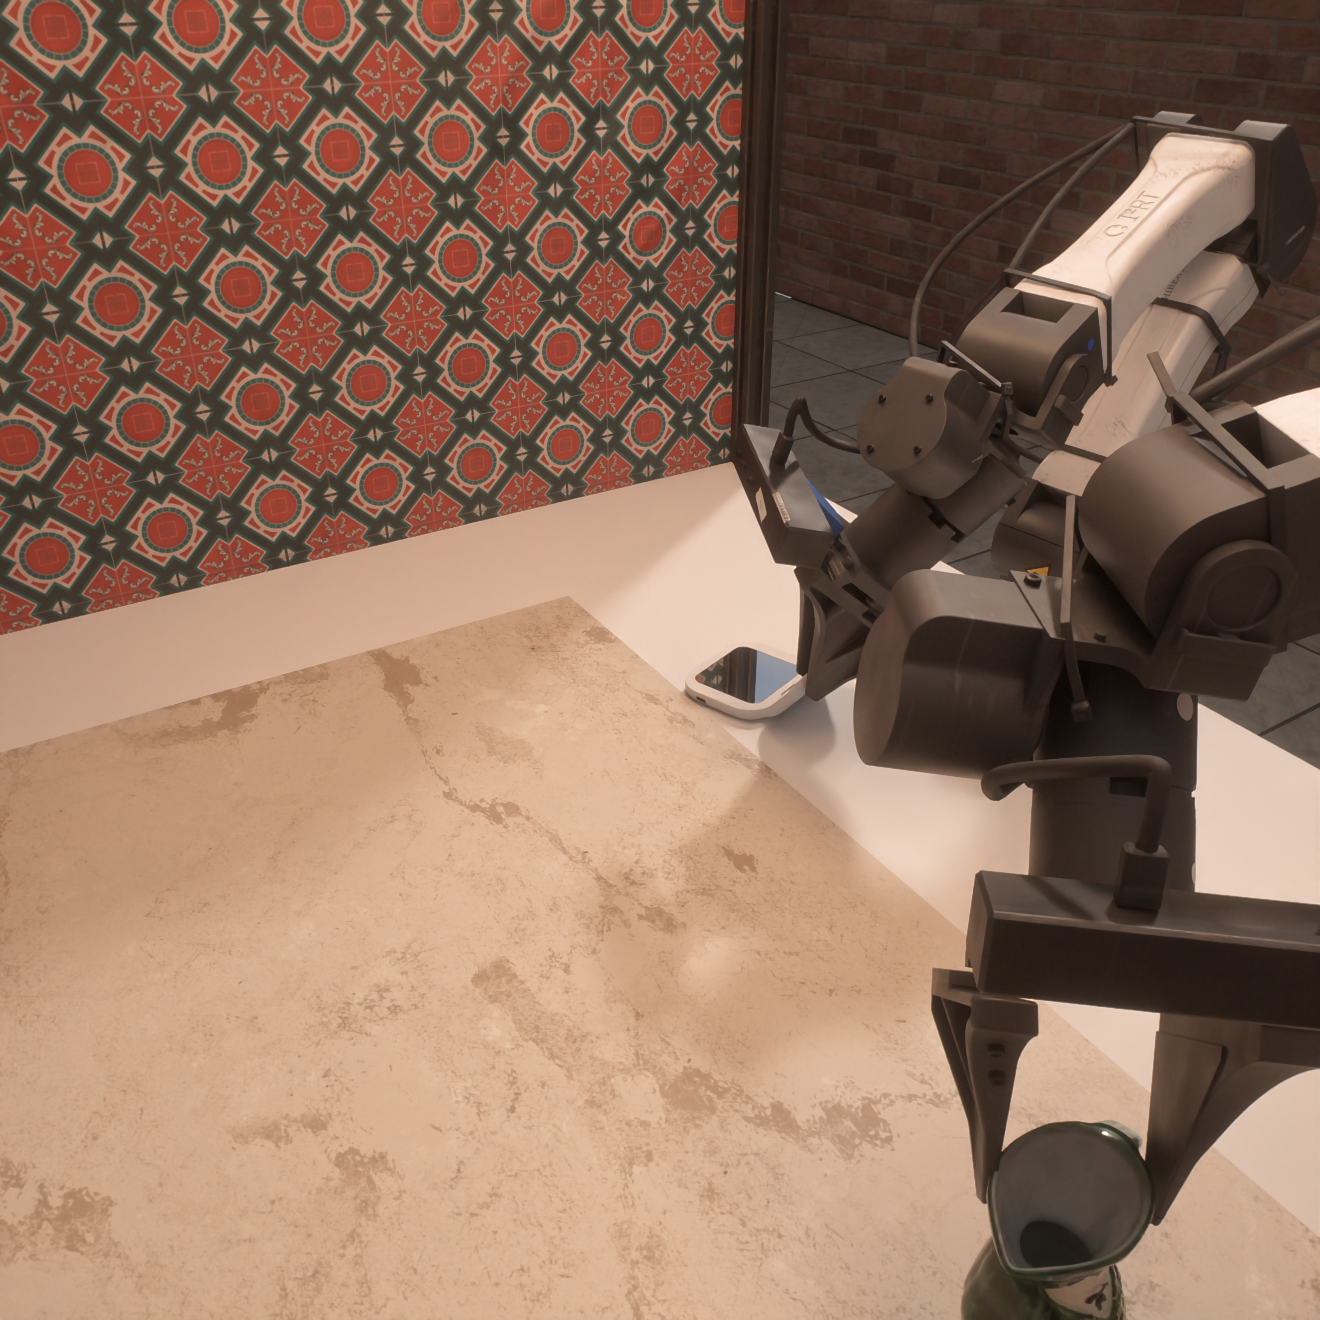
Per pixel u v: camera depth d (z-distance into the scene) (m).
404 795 0.815
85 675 0.952
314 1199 0.555
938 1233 0.540
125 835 0.779
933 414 0.685
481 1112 0.596
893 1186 0.560
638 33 1.065
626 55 1.068
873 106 4.686
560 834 0.780
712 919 0.713
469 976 0.674
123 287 0.940
